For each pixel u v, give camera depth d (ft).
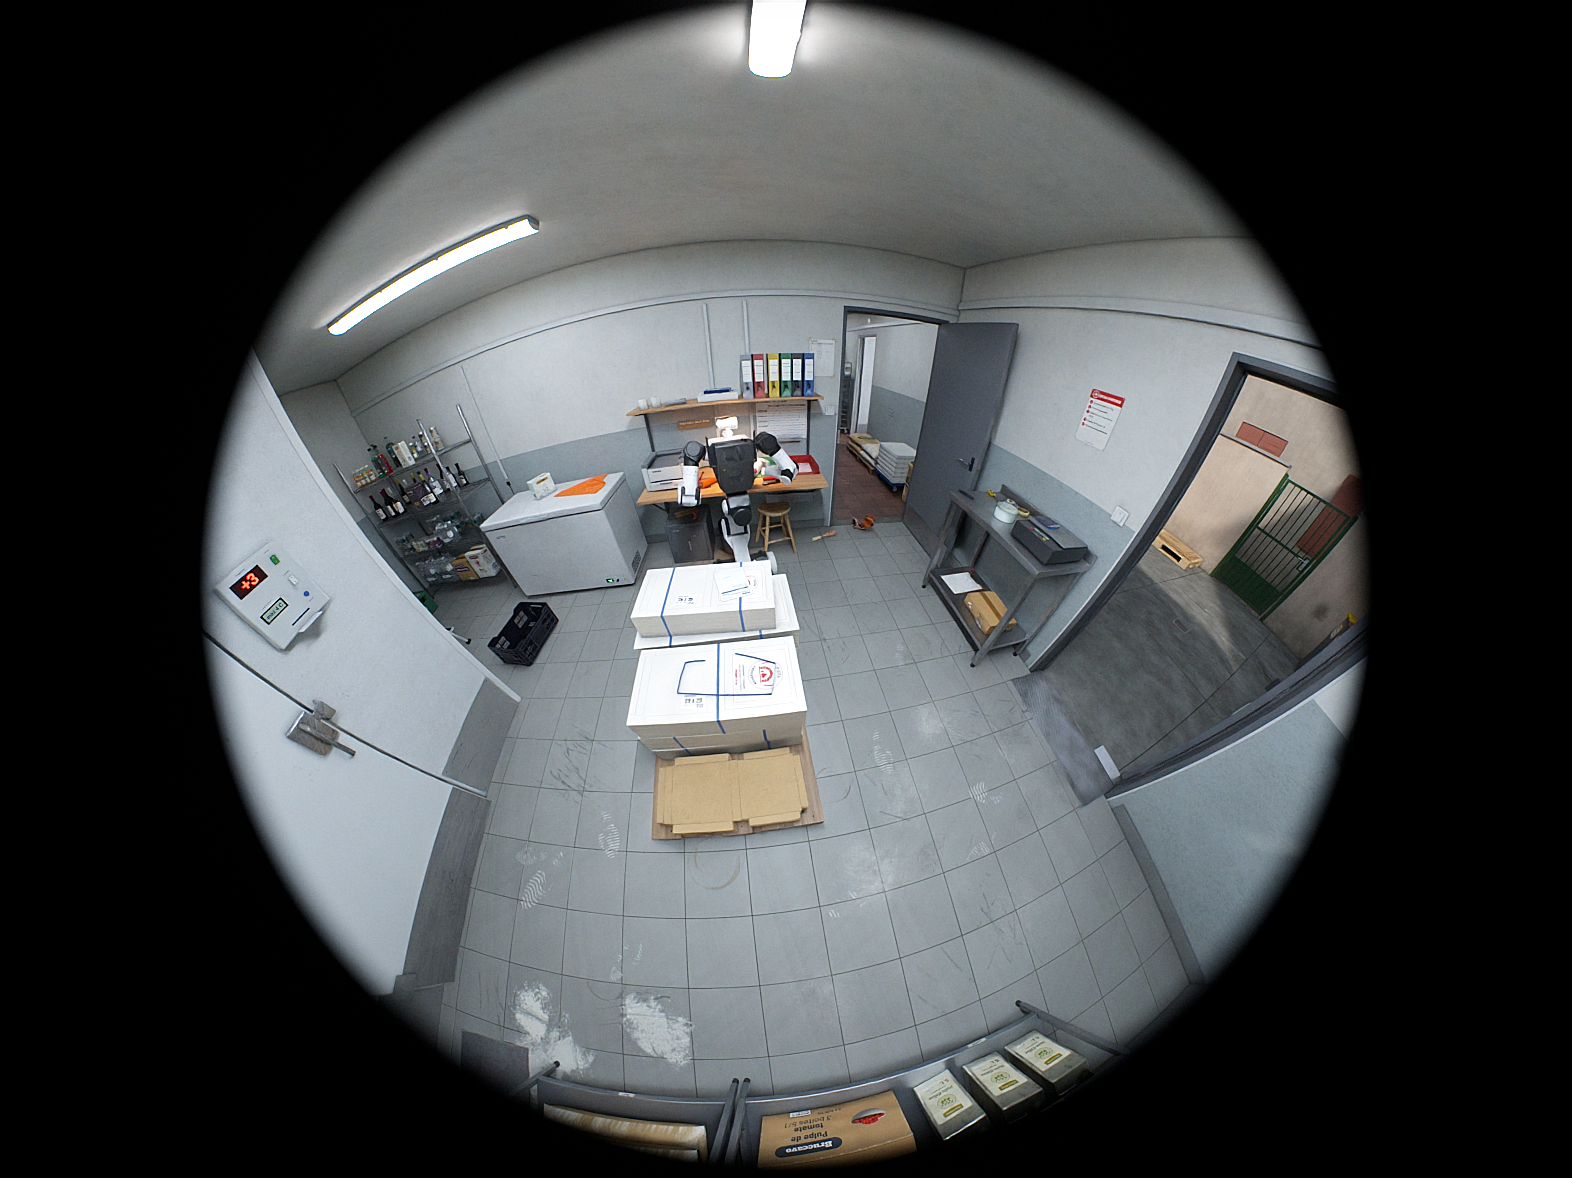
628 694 5.743
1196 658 5.364
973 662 6.015
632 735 5.087
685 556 8.932
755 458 5.355
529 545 6.681
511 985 1.690
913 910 2.960
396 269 1.652
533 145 1.024
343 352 2.615
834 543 9.746
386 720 2.350
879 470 13.401
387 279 1.710
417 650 3.112
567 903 2.817
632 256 4.503
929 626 7.060
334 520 1.845
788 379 6.290
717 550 9.530
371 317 2.274
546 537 6.641
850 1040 1.708
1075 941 2.062
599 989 1.996
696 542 8.656
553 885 2.965
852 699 5.713
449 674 3.678
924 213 3.080
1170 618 6.686
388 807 1.886
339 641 1.873
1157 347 2.196
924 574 8.548
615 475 7.614
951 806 4.057
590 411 6.763
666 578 4.766
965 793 4.185
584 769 4.496
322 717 1.435
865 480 13.776
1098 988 1.431
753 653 4.265
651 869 3.415
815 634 6.969
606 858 3.439
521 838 3.388
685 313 5.649
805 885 3.352
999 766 4.444
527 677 5.857
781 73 0.766
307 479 1.425
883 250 5.010
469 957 1.762
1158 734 4.140
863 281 5.541
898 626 7.094
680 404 6.476
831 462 8.938
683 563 9.054
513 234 2.209
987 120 0.983
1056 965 1.901
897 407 13.137
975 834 3.657
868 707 5.569
